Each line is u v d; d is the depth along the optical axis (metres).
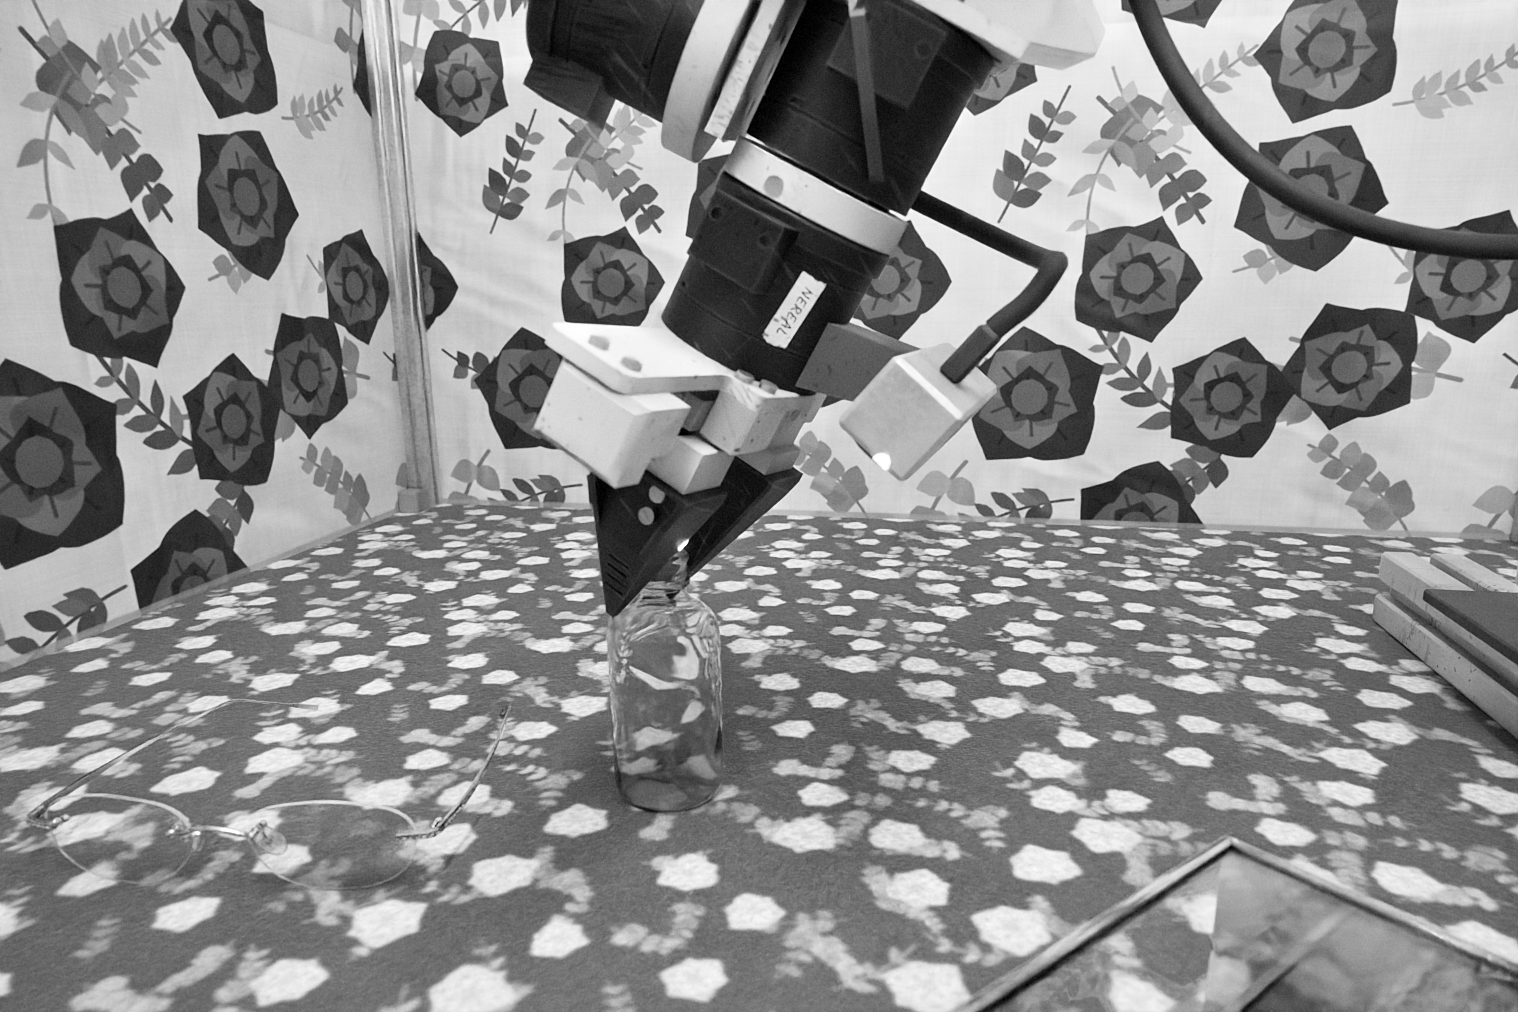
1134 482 0.740
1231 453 0.722
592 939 0.279
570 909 0.293
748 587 0.607
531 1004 0.254
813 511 0.792
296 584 0.620
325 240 0.710
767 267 0.270
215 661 0.491
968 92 0.274
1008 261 0.718
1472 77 0.636
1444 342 0.678
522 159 0.764
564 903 0.296
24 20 0.478
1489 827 0.332
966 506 0.769
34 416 0.491
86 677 0.472
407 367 0.810
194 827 0.291
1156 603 0.570
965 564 0.653
